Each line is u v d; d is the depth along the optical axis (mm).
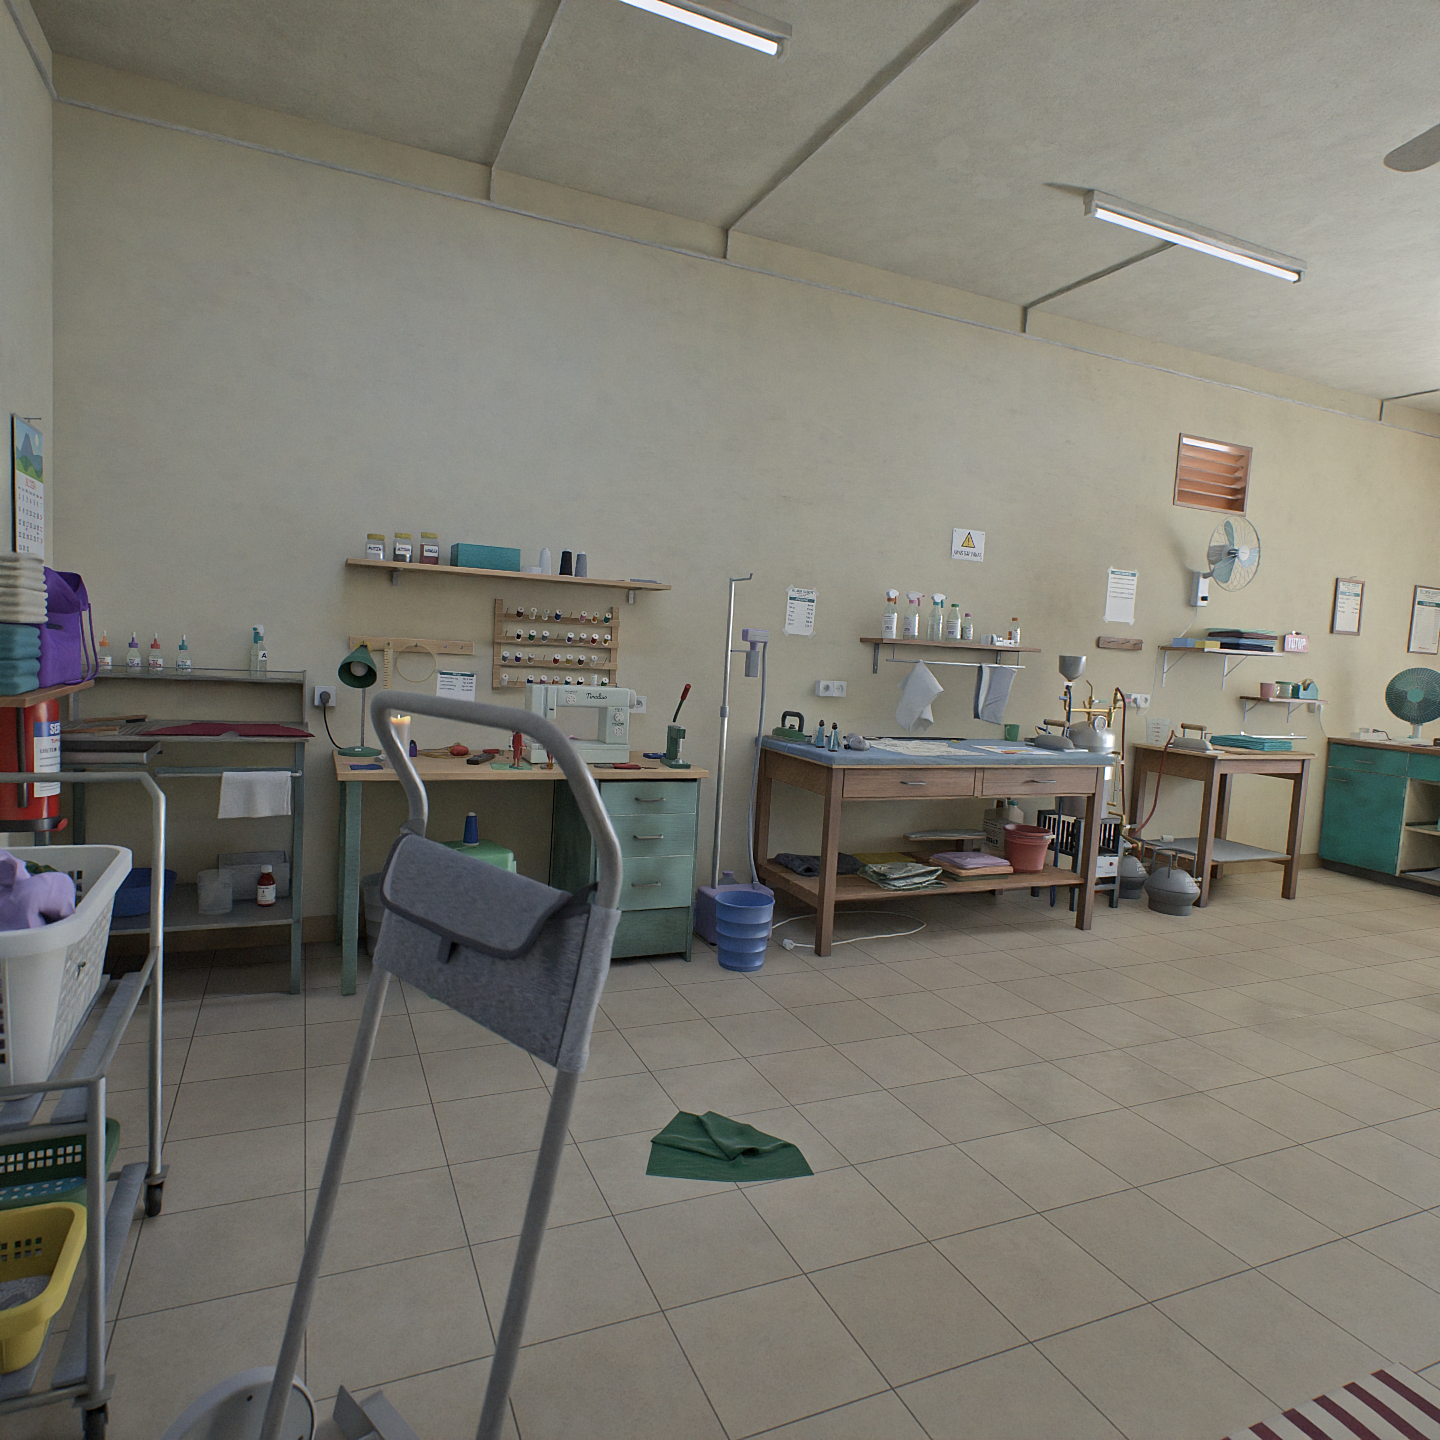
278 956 3374
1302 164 3201
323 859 3539
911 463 4445
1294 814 5097
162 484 3207
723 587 4108
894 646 4325
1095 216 3502
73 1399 1436
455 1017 2931
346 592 3480
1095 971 3726
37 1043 1321
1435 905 5176
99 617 3170
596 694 3482
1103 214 3495
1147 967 3813
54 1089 1276
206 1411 1187
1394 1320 1785
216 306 3221
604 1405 1482
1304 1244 2009
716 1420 1466
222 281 3221
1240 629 5131
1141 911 4688
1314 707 5792
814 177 3479
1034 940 4095
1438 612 6259
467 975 1091
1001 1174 2214
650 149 3347
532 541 3745
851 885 3924
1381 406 5825
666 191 3653
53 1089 1275
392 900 1188
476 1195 2014
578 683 3818
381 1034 2779
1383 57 2629
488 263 3572
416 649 3586
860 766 3663
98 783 3216
